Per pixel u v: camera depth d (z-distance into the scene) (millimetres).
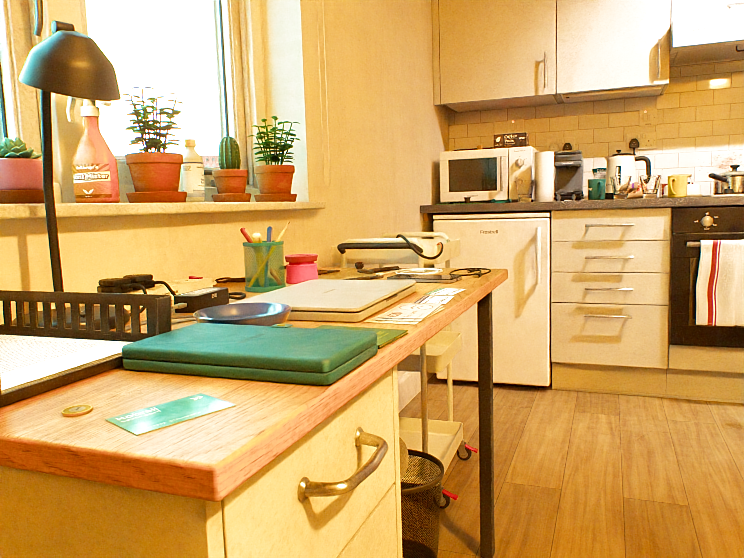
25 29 1162
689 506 1794
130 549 441
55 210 908
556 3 2952
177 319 930
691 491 1885
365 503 686
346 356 588
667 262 2652
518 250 2854
